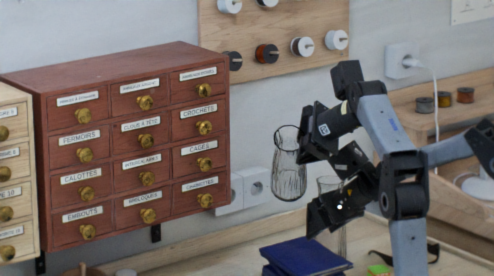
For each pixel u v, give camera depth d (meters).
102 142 3.083
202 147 3.247
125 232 3.170
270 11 3.510
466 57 3.982
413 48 3.792
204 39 3.409
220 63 3.227
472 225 3.585
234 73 3.485
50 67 3.163
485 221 3.546
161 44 3.347
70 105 3.015
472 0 3.941
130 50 3.297
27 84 3.032
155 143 3.167
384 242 3.604
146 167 3.166
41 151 3.007
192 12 3.394
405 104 3.848
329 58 3.657
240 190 3.542
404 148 2.732
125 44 3.301
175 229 3.503
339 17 3.648
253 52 3.506
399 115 3.753
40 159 3.017
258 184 3.593
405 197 2.712
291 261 3.297
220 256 3.533
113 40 3.279
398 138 2.761
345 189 3.178
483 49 4.016
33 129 2.974
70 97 3.010
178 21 3.376
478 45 4.001
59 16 3.181
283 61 3.569
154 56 3.241
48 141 3.003
